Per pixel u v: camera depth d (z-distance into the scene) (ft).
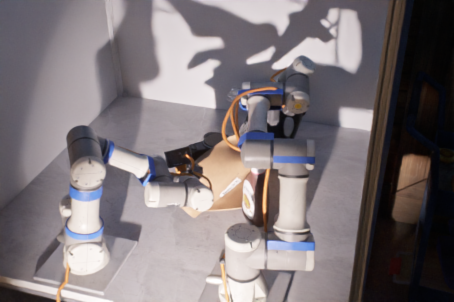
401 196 9.562
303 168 4.688
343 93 7.308
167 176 4.975
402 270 9.023
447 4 7.885
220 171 5.763
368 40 6.869
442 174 7.372
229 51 7.476
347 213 6.110
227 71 7.635
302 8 6.904
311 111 7.571
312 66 5.342
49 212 6.179
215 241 5.772
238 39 7.353
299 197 4.723
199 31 7.458
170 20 7.501
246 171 5.820
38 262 5.569
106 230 5.929
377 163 3.644
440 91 7.502
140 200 6.326
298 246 4.715
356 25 6.819
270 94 5.156
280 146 4.680
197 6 7.289
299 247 4.716
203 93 7.921
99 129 7.561
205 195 4.876
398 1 3.103
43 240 5.821
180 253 5.638
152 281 5.341
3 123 6.031
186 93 8.003
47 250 5.702
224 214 6.114
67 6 6.803
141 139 7.351
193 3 7.285
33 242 5.800
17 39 6.044
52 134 6.896
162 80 8.011
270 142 4.710
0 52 5.830
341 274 5.391
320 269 5.445
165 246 5.722
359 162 6.880
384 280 8.853
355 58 7.027
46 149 6.827
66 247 4.859
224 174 5.752
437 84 7.480
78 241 4.765
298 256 4.724
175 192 4.839
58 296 5.197
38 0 6.279
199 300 5.102
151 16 7.554
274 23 7.102
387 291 8.673
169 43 7.679
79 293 5.238
